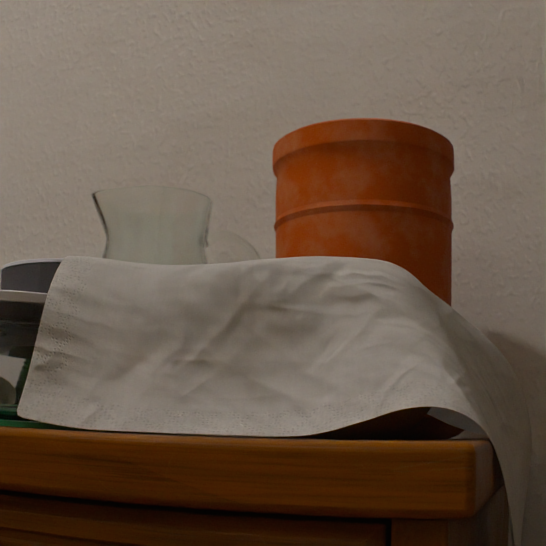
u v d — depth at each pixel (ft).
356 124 1.849
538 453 2.200
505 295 2.318
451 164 1.970
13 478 1.033
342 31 2.652
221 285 1.280
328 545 0.912
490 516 1.486
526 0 2.462
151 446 0.977
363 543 0.900
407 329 1.233
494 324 2.313
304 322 1.262
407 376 1.146
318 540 0.918
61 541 1.027
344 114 2.592
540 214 2.327
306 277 1.308
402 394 1.113
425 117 2.501
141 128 2.834
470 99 2.464
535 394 2.236
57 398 1.157
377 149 1.846
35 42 3.084
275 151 2.015
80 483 0.999
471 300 2.348
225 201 2.670
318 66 2.655
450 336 1.321
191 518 0.985
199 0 2.864
